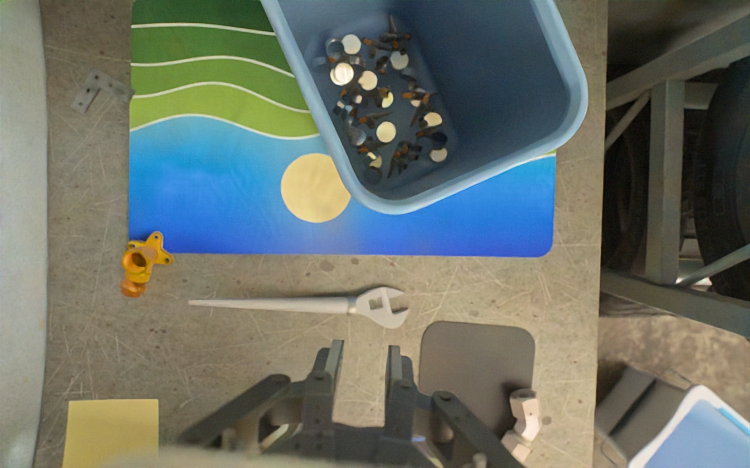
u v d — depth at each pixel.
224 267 0.599
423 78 0.610
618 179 1.357
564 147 0.637
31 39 0.558
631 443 1.325
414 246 0.619
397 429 0.175
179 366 0.598
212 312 0.600
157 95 0.583
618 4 0.826
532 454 0.645
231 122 0.593
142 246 0.559
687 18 0.882
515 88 0.415
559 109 0.350
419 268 0.623
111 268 0.587
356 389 0.620
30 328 0.559
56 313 0.582
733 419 1.259
